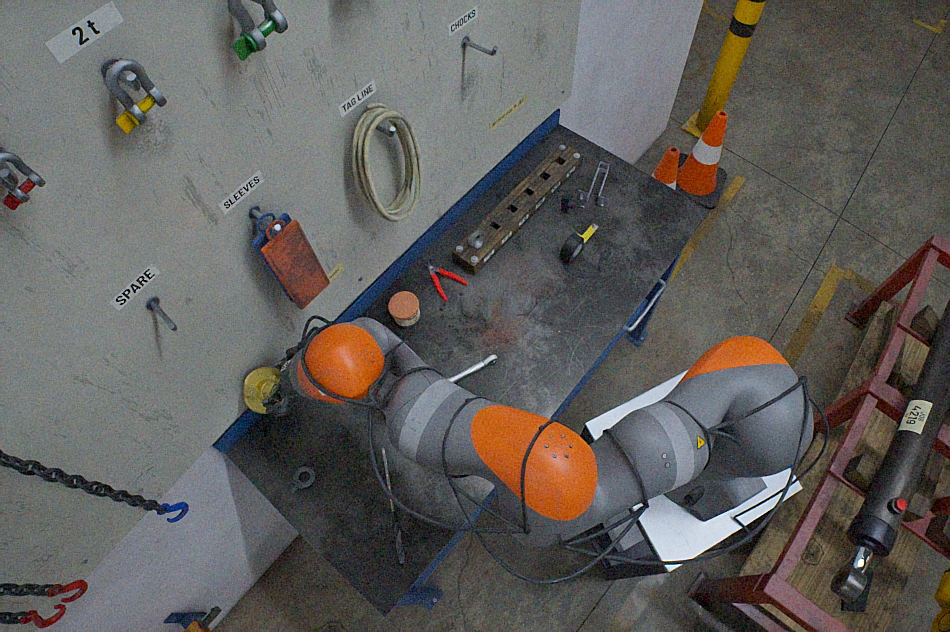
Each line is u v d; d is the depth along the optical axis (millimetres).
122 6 538
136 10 553
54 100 537
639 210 1570
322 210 1034
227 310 975
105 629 1272
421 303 1455
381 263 1317
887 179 2692
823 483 1463
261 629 1847
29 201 574
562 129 1720
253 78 738
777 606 1342
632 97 2165
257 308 1042
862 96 2983
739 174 2711
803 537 1399
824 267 2454
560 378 1351
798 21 3311
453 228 1558
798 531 1408
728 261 2480
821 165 2736
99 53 548
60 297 676
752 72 3069
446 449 776
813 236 2533
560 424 752
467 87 1171
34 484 799
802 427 835
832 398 2170
